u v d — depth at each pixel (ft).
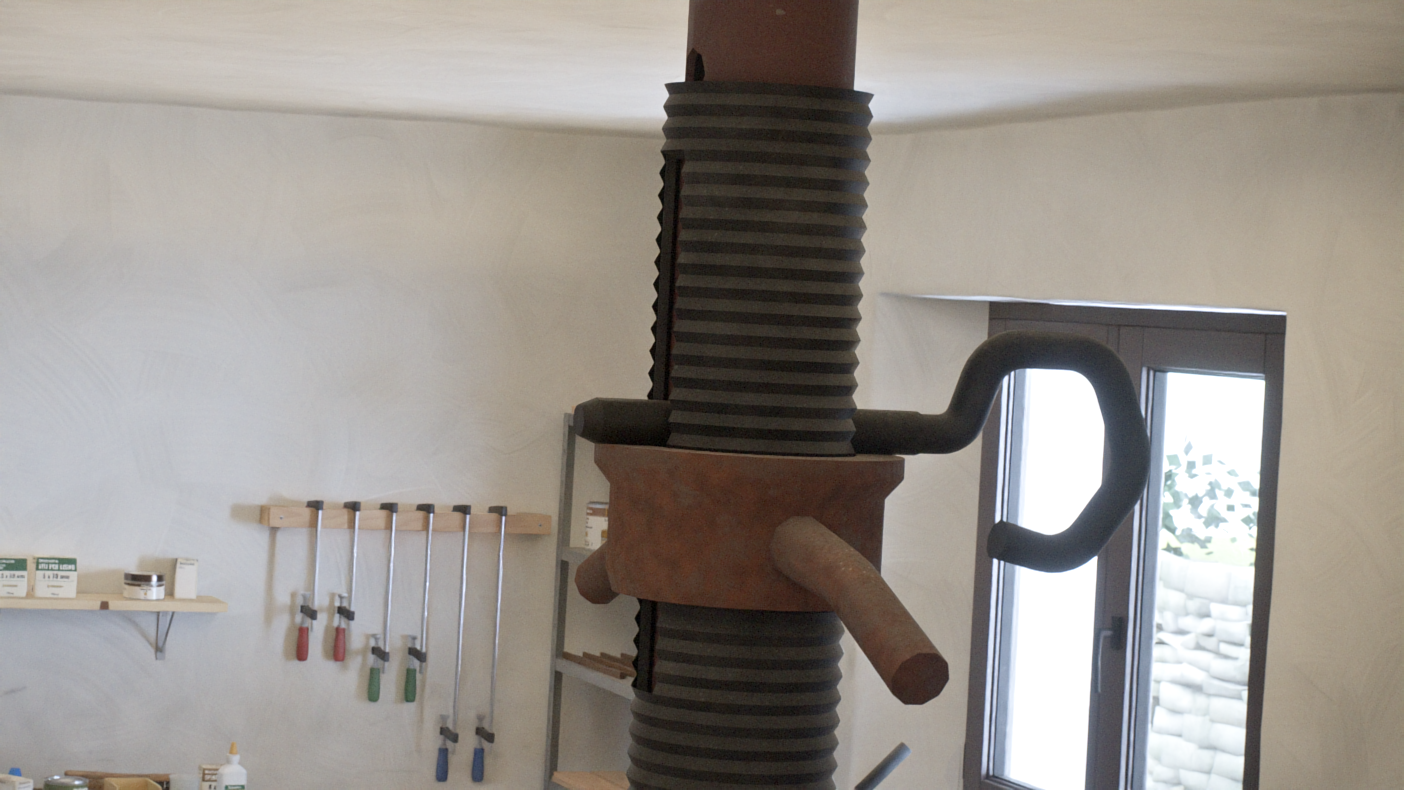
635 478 2.855
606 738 26.554
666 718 2.866
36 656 24.990
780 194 2.844
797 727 2.854
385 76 19.530
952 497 22.943
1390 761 16.897
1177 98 18.885
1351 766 17.236
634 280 26.598
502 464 26.222
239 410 25.500
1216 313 19.928
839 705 23.465
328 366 25.736
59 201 25.003
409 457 25.966
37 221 24.951
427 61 18.331
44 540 25.000
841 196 2.871
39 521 24.978
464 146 26.081
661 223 2.965
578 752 26.477
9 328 24.886
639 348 26.617
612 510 2.913
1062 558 3.025
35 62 20.130
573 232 26.400
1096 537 3.036
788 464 2.797
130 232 25.180
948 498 22.957
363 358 25.834
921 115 20.911
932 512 23.003
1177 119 19.367
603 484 26.519
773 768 2.846
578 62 17.880
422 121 25.942
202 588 25.418
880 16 13.895
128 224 25.174
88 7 15.830
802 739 2.864
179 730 25.376
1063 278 20.613
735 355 2.845
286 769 25.662
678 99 2.898
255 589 25.560
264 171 25.540
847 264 2.884
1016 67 16.824
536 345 26.307
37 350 24.959
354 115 25.654
